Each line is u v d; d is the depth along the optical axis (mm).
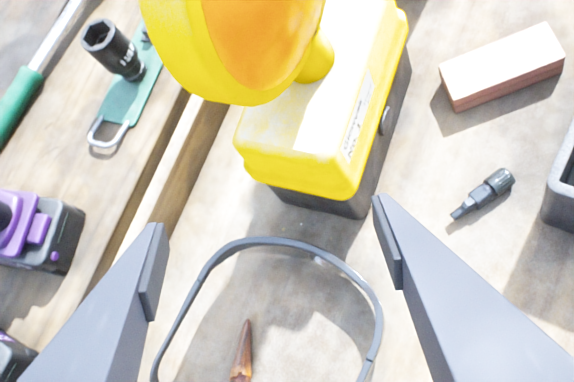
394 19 502
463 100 546
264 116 472
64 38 851
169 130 761
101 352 122
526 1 585
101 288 144
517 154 536
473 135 555
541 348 108
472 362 107
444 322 118
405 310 518
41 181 773
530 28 544
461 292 126
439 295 126
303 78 464
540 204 515
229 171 621
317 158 448
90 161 759
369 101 488
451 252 140
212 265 537
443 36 600
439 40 600
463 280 129
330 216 570
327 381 518
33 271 727
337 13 485
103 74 804
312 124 456
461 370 106
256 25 342
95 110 787
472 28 593
